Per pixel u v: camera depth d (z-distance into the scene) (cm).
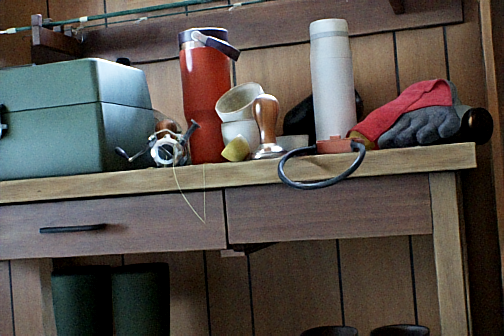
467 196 152.3
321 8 158.1
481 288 151.5
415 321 155.2
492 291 150.9
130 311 143.5
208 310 167.8
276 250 163.4
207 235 115.4
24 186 121.0
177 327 169.9
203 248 115.6
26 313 180.8
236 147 113.1
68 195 118.7
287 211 112.1
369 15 155.3
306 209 111.3
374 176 108.5
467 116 126.4
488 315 151.2
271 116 113.2
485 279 151.3
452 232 105.3
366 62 157.9
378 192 108.3
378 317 157.3
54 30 165.7
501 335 150.5
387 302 156.8
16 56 181.4
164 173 114.2
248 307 165.2
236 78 165.9
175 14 156.0
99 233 120.6
